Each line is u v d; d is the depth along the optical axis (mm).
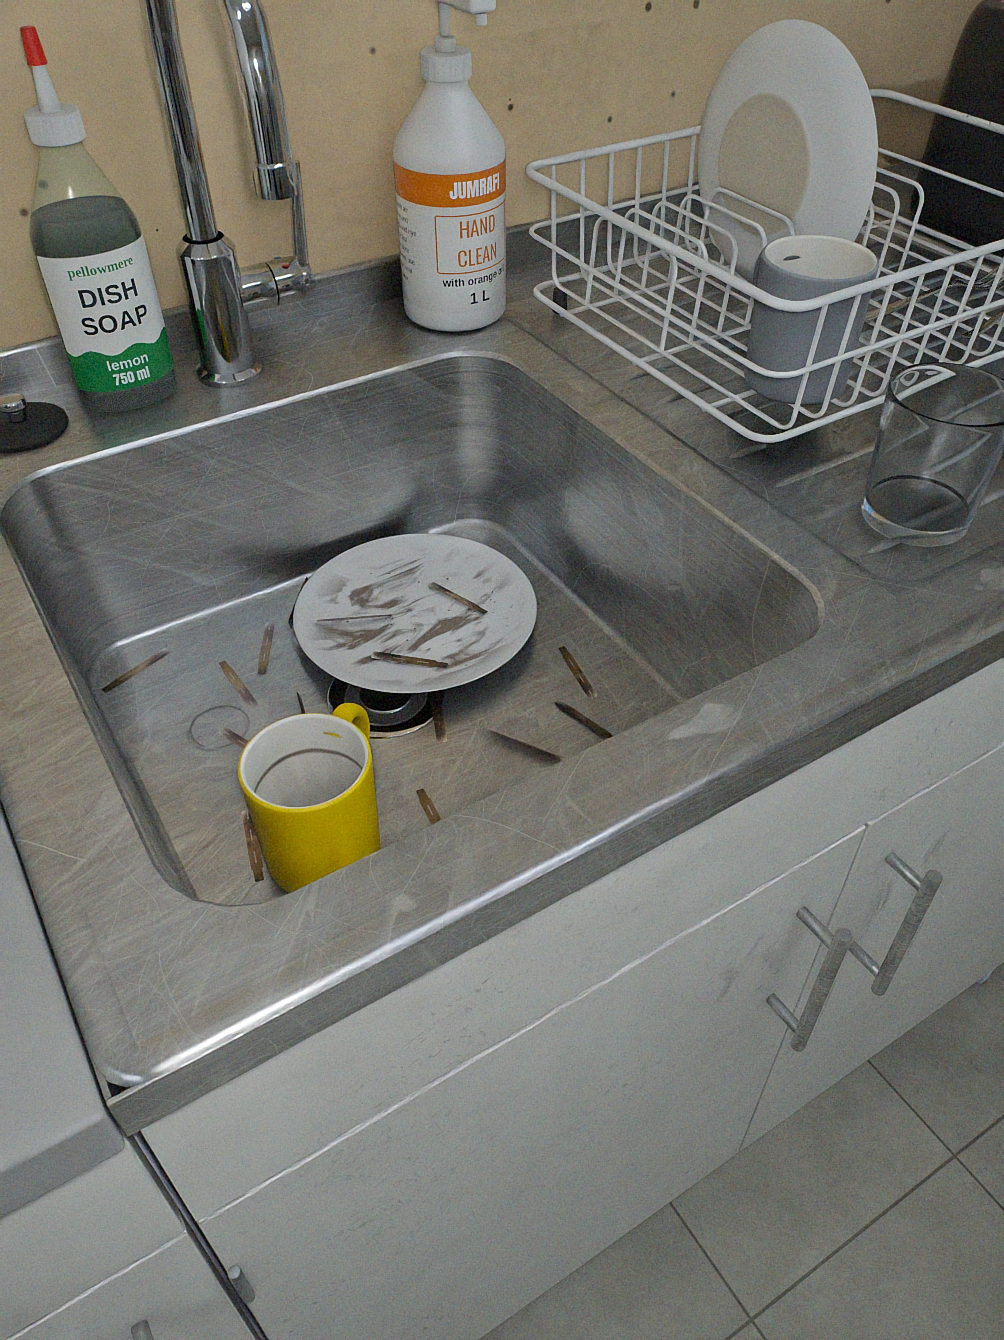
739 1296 1147
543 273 970
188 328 841
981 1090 1315
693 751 534
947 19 1104
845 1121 1287
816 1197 1222
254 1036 430
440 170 786
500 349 859
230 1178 529
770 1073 1007
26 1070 411
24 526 726
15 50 684
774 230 838
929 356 862
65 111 659
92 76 716
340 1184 608
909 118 1161
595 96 934
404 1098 590
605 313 865
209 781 731
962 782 786
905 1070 1334
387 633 836
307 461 838
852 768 650
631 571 796
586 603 866
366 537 911
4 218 739
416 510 924
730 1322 1129
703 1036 817
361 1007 464
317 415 820
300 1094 515
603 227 1003
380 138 851
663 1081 831
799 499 711
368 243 901
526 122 913
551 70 896
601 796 513
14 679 574
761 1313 1135
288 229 855
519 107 901
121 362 756
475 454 914
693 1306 1140
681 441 754
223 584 858
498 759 746
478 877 477
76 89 716
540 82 897
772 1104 1089
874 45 1072
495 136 798
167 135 700
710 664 748
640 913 607
